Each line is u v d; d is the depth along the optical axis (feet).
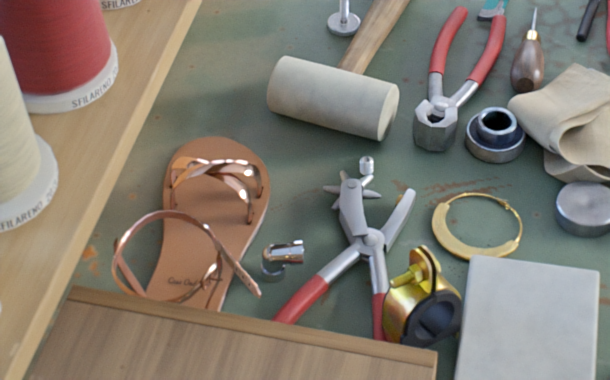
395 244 3.741
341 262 3.628
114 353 2.660
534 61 4.147
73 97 2.557
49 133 2.529
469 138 3.974
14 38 2.475
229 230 3.719
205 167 3.703
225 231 3.715
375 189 3.884
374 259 3.638
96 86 2.581
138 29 2.745
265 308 3.571
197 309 2.742
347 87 3.940
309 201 3.843
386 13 4.288
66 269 2.332
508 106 4.014
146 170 3.908
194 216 3.753
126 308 2.739
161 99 4.118
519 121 3.986
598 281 3.591
